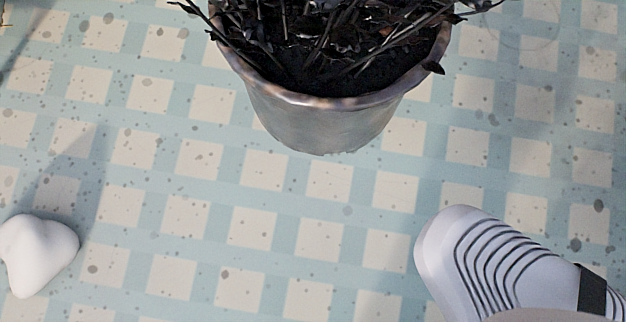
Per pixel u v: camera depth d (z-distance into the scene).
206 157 0.622
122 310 0.579
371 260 0.599
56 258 0.576
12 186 0.608
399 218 0.611
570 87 0.655
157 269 0.591
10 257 0.574
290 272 0.594
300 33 0.490
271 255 0.598
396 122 0.638
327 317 0.583
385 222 0.610
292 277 0.593
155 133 0.628
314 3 0.459
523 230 0.611
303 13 0.546
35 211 0.602
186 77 0.645
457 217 0.318
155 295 0.584
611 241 0.611
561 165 0.631
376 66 0.552
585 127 0.643
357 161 0.626
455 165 0.627
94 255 0.593
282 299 0.587
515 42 0.667
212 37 0.509
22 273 0.569
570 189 0.624
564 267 0.319
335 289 0.591
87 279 0.586
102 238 0.597
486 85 0.652
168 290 0.586
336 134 0.585
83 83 0.640
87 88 0.639
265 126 0.620
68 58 0.647
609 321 0.154
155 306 0.581
